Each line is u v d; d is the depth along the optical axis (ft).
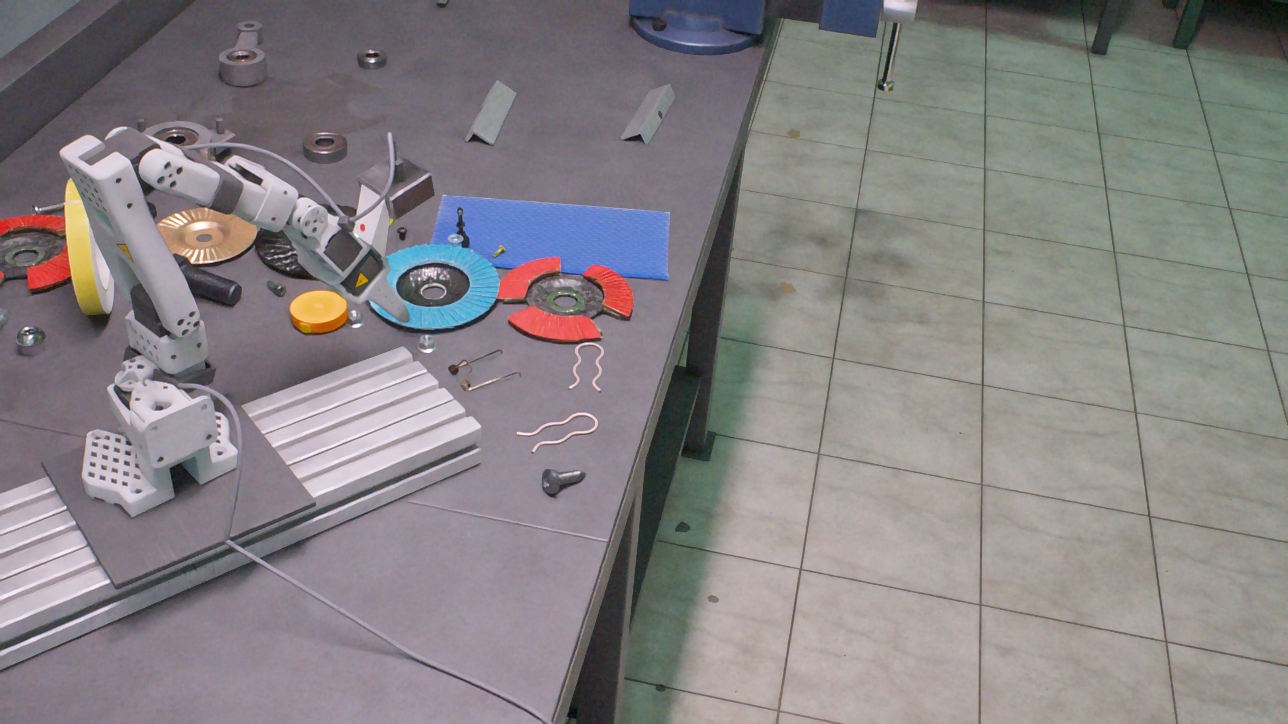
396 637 3.093
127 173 2.802
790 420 8.408
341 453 3.369
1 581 2.968
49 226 4.222
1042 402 8.731
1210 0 14.391
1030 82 12.486
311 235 3.244
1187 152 11.611
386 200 3.350
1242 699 6.912
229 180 2.972
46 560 3.030
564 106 5.185
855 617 7.164
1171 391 8.921
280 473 3.269
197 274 4.017
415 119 5.021
